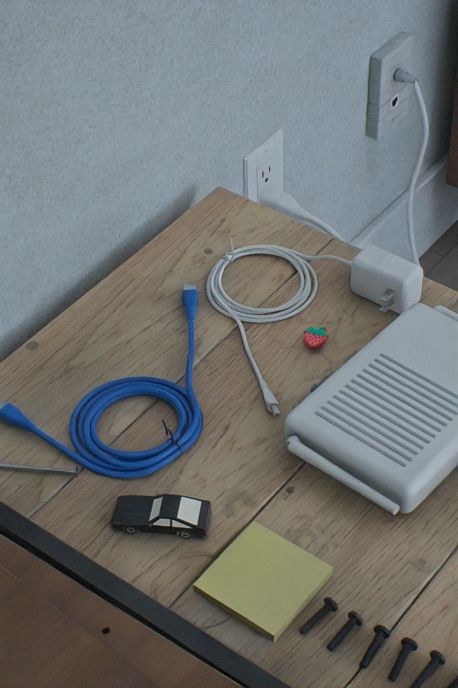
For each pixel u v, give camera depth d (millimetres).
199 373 1187
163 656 910
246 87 1401
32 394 1174
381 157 1737
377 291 1231
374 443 1071
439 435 1075
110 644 918
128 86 1235
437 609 1001
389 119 1667
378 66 1595
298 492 1086
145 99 1265
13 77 1104
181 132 1337
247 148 1454
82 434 1131
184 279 1279
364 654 974
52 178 1201
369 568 1029
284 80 1458
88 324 1237
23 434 1140
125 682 878
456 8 1734
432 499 1076
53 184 1205
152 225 1365
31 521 1048
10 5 1066
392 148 1752
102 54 1185
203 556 1042
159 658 909
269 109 1458
